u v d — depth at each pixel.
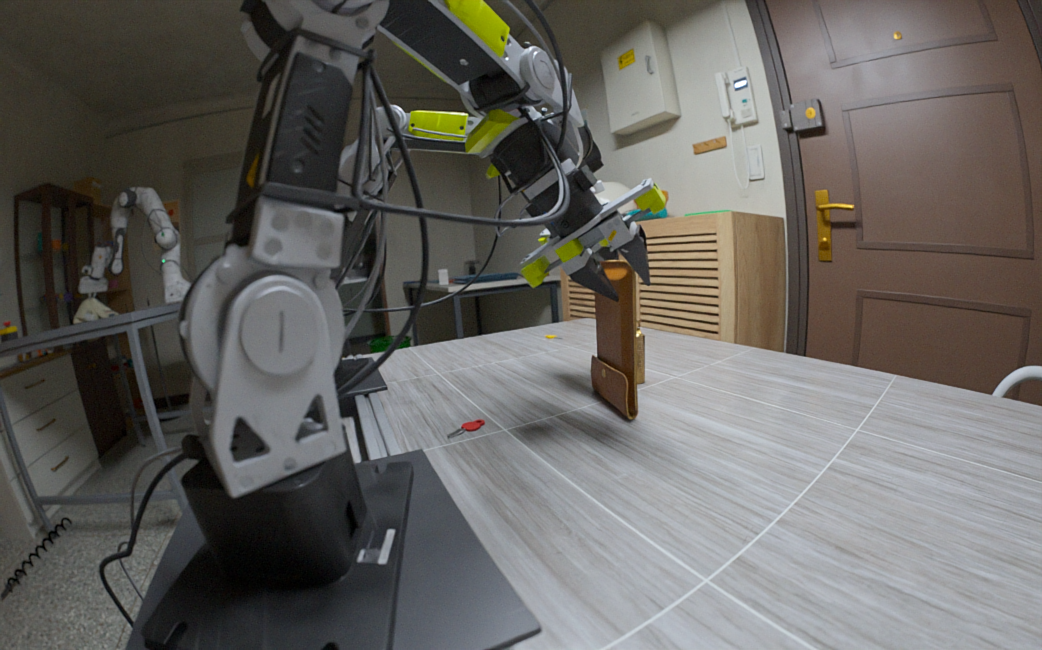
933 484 0.177
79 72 1.147
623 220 0.350
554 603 0.183
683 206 1.440
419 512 0.225
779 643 0.121
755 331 1.011
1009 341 0.424
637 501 0.271
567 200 0.291
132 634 0.089
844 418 0.325
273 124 0.140
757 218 0.962
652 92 1.316
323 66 0.151
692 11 1.107
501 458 0.363
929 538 0.134
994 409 0.222
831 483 0.231
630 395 0.423
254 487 0.133
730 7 0.959
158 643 0.087
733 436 0.345
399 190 3.297
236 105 2.515
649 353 0.690
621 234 0.350
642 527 0.240
